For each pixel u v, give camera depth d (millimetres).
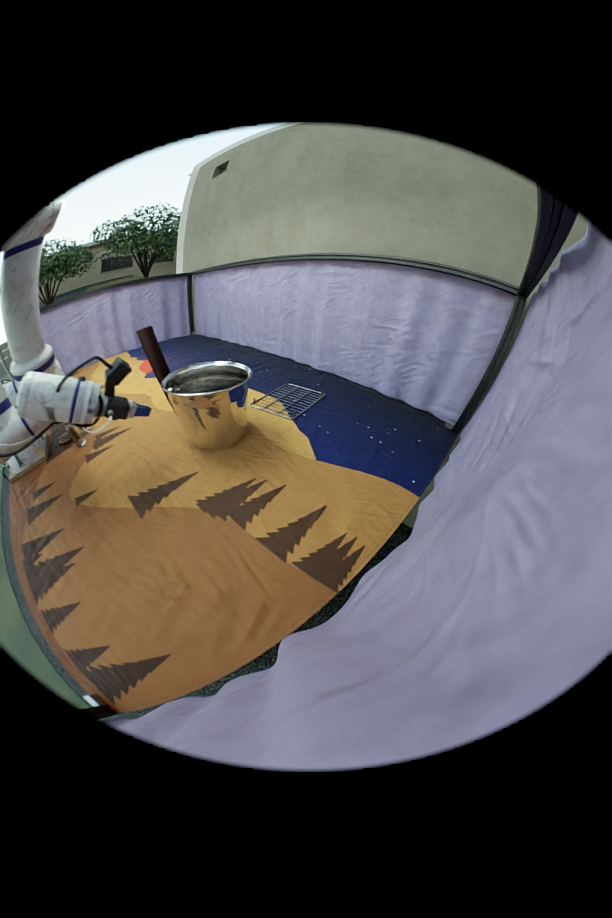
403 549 278
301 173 303
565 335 109
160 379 455
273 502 448
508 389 295
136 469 467
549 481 72
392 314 660
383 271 557
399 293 591
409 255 492
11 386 268
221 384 575
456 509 208
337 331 836
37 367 303
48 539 263
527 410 181
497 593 58
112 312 943
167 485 447
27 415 202
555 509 59
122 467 464
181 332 1458
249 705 71
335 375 1037
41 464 410
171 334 1418
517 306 351
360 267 593
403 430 687
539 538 59
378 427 685
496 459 215
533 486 84
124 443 529
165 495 426
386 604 162
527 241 192
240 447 563
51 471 403
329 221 517
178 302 1255
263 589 308
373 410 762
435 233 372
